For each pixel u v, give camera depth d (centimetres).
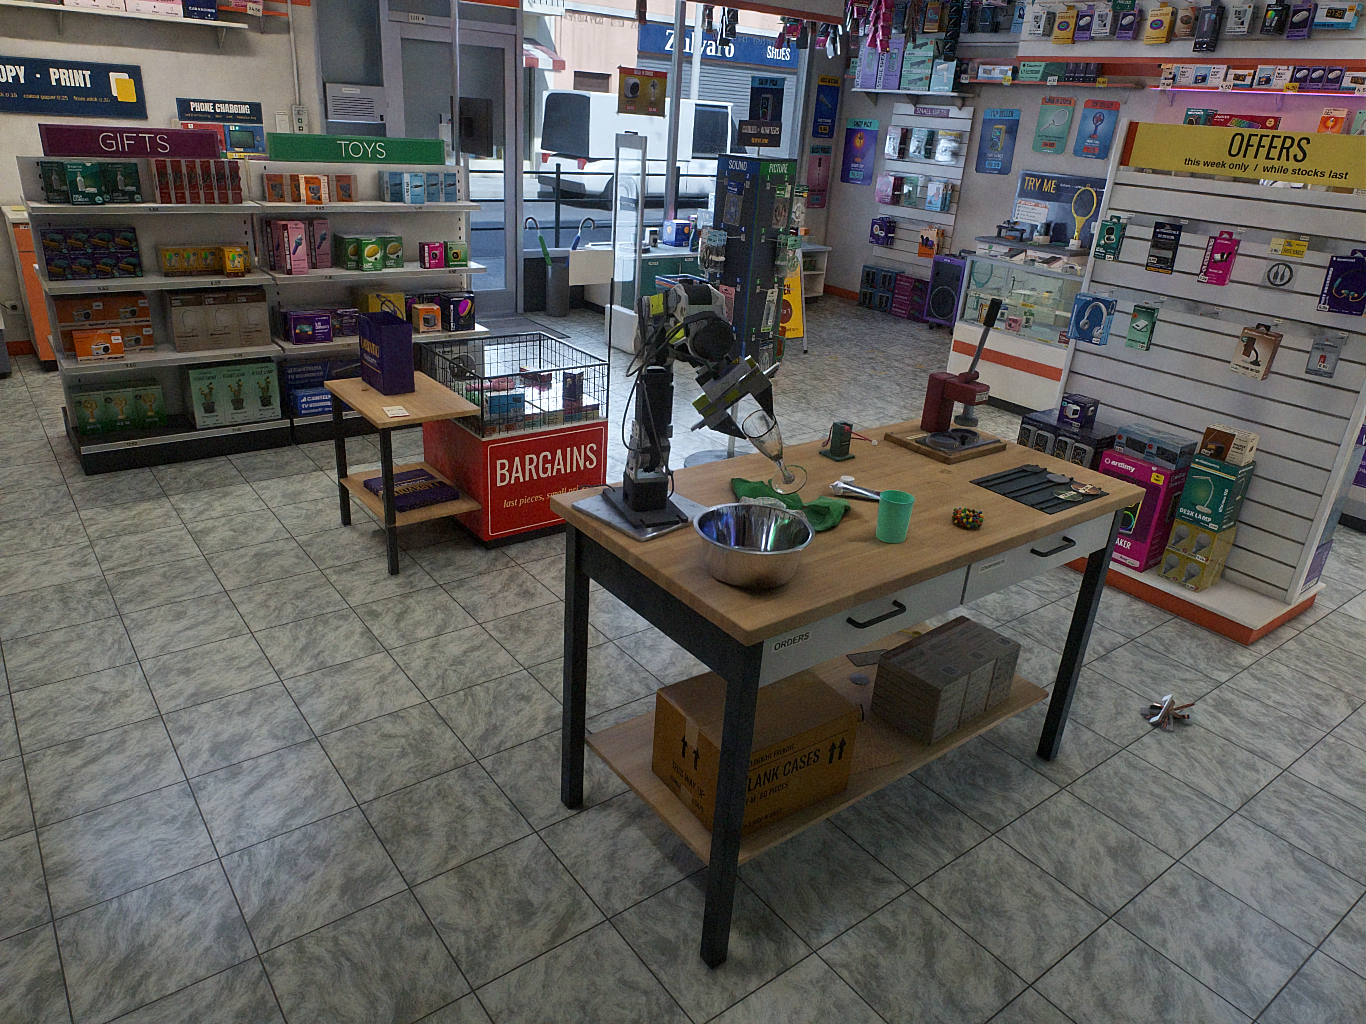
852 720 219.8
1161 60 507.7
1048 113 761.1
